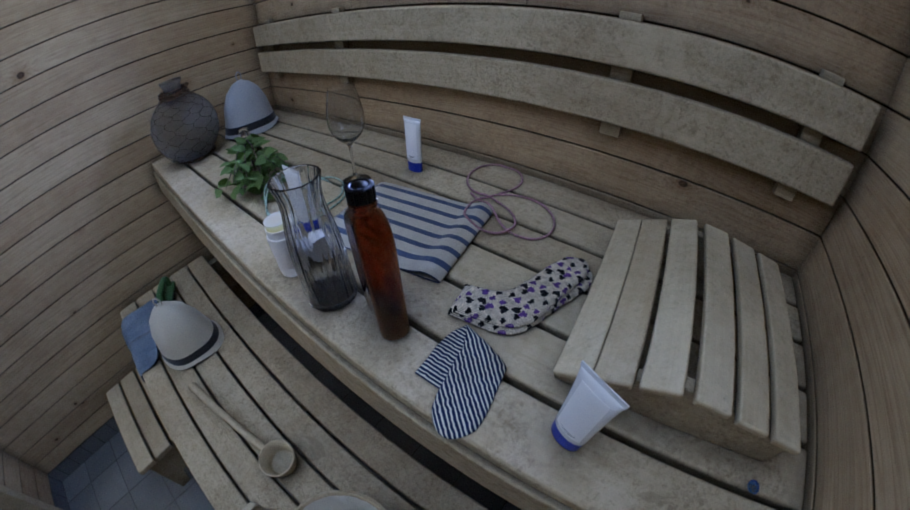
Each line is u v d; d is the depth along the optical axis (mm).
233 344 918
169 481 962
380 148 919
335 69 926
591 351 361
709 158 532
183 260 1220
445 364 409
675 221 510
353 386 482
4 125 468
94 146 766
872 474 150
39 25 448
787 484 240
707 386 274
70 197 741
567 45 542
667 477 283
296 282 519
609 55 509
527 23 558
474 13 602
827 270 392
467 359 407
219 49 1016
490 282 521
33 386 686
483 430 344
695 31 430
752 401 260
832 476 201
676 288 389
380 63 817
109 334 983
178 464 931
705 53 412
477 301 471
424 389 384
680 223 501
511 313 454
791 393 266
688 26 432
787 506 223
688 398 289
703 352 305
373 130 1047
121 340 1037
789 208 470
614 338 364
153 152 966
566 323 457
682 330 333
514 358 417
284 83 1202
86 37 596
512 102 722
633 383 307
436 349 426
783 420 243
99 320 935
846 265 339
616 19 467
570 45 539
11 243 577
